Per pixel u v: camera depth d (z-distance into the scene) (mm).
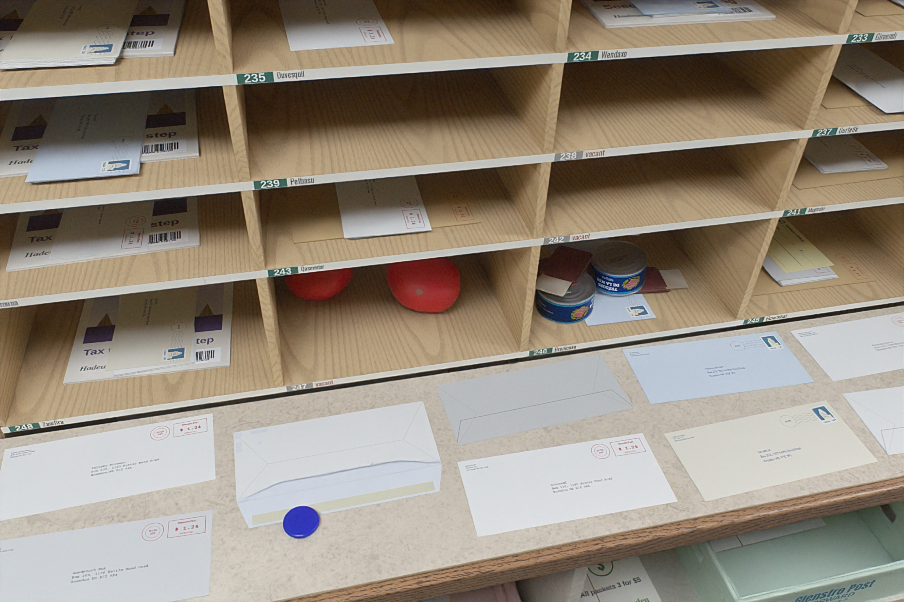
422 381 1032
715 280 1160
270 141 857
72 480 891
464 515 874
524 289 993
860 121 944
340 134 875
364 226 926
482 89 978
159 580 800
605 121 922
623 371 1060
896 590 1249
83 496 875
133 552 824
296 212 955
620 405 1010
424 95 959
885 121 947
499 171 1038
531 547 845
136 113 880
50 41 737
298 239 911
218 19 685
